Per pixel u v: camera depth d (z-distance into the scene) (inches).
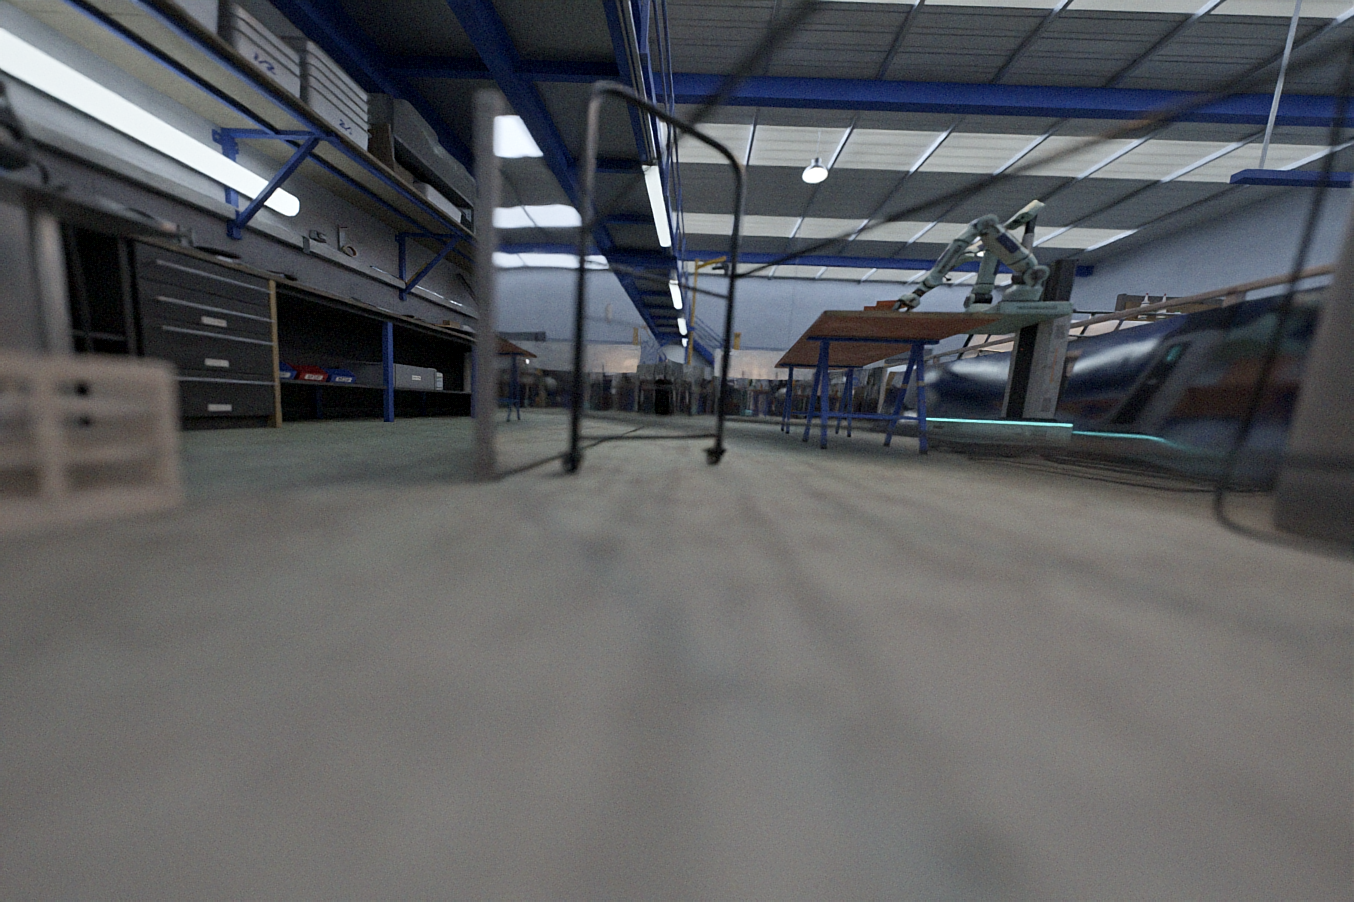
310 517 22.18
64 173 61.07
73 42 60.96
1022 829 6.86
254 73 65.61
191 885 5.59
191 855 5.95
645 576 16.39
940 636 12.83
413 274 134.68
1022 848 6.55
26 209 32.78
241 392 67.46
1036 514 30.53
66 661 9.96
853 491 36.56
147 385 23.72
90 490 22.12
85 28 58.62
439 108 129.56
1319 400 26.70
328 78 77.38
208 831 6.28
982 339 125.38
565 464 38.54
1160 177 286.64
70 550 16.49
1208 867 6.39
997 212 345.45
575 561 17.63
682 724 8.81
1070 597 16.14
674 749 8.16
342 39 99.77
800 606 14.42
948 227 375.11
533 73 109.97
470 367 155.36
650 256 223.72
